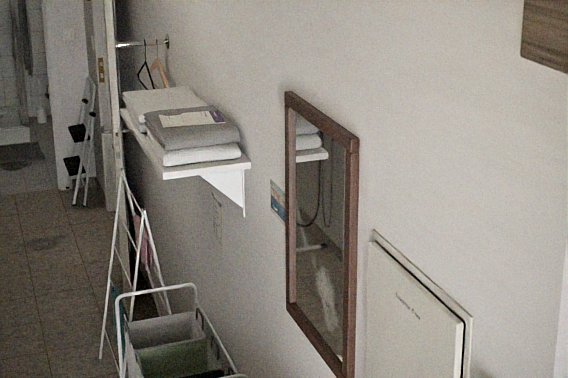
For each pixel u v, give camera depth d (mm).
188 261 4162
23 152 7903
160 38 4196
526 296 1547
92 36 6417
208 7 3320
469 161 1676
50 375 4598
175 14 3846
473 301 1720
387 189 2029
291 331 2813
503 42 1526
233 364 3468
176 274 4468
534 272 1516
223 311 3627
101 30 6242
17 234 6264
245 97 3001
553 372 1496
